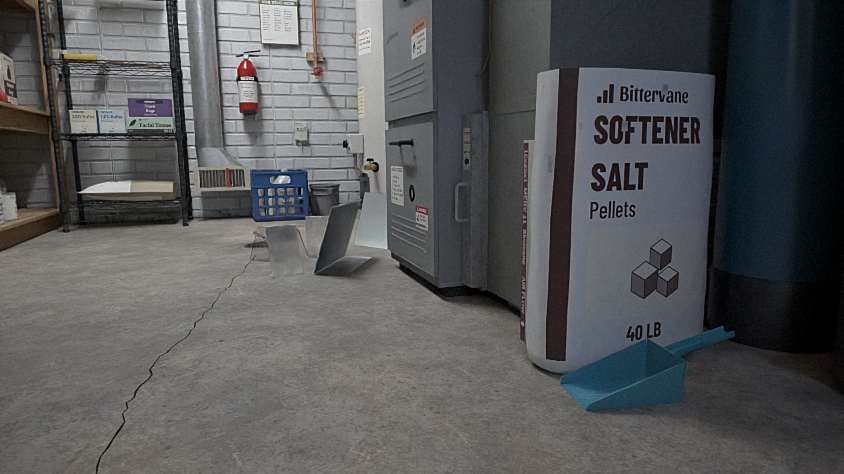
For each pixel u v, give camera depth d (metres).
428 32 1.293
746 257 1.003
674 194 0.897
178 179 3.169
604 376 0.872
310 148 3.386
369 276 1.643
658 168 0.877
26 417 0.771
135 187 2.819
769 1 0.928
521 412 0.771
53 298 1.429
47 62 2.568
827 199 0.928
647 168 0.869
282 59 3.255
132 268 1.804
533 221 0.892
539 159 0.869
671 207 0.898
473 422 0.744
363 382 0.880
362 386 0.865
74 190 3.006
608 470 0.627
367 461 0.653
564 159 0.838
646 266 0.897
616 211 0.861
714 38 1.133
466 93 1.318
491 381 0.877
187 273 1.717
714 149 1.123
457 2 1.277
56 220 2.874
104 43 2.948
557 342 0.881
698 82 0.890
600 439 0.695
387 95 1.665
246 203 3.311
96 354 1.018
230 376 0.910
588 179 0.840
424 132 1.364
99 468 0.643
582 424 0.734
